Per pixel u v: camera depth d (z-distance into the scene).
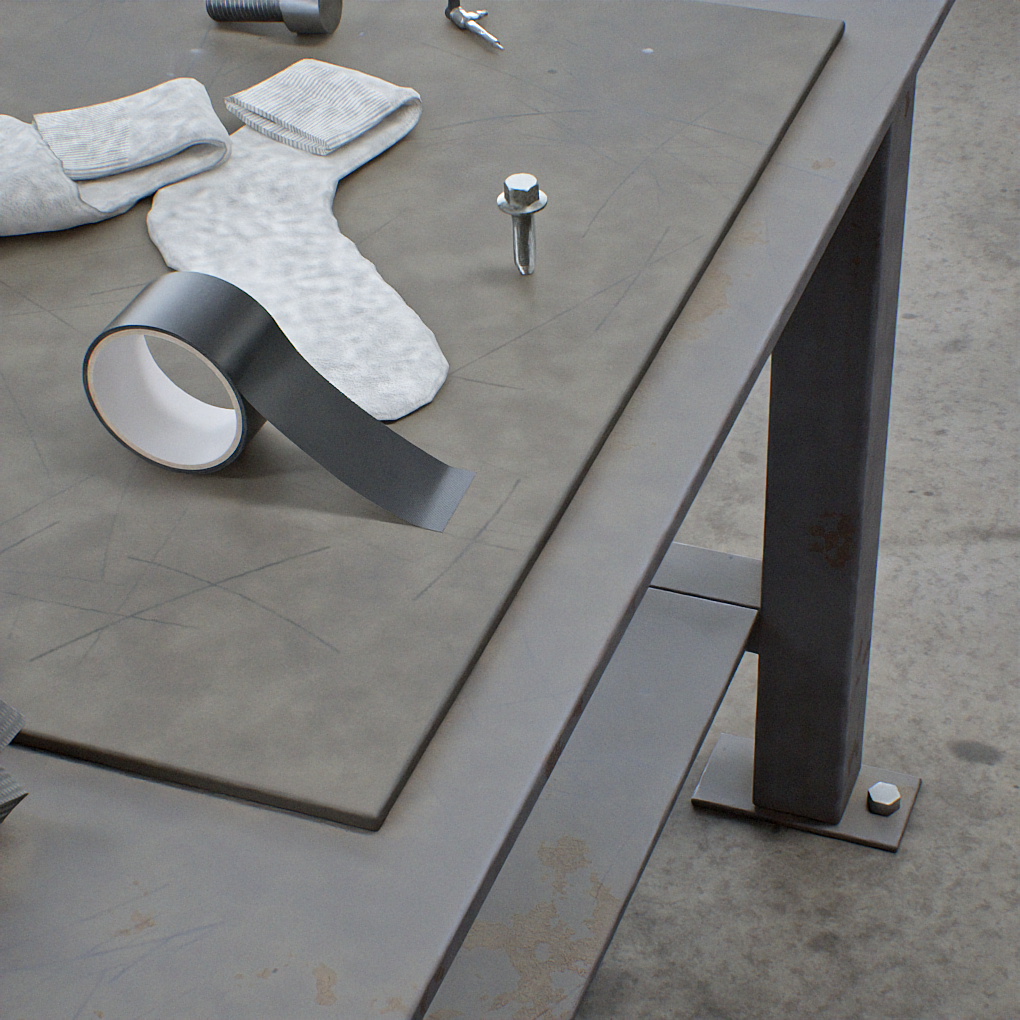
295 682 0.883
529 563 0.934
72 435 1.005
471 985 1.339
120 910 0.811
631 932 1.602
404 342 1.036
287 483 0.975
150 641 0.903
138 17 1.291
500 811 0.841
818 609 1.550
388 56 1.248
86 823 0.843
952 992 1.554
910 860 1.643
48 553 0.945
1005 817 1.671
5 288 1.092
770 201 1.142
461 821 0.838
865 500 1.493
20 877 0.824
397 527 0.951
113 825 0.842
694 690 1.517
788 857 1.649
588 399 1.012
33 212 1.108
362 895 0.813
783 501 1.507
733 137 1.173
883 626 1.828
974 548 1.895
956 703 1.760
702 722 1.494
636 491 0.976
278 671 0.888
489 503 0.960
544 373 1.027
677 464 0.989
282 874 0.821
